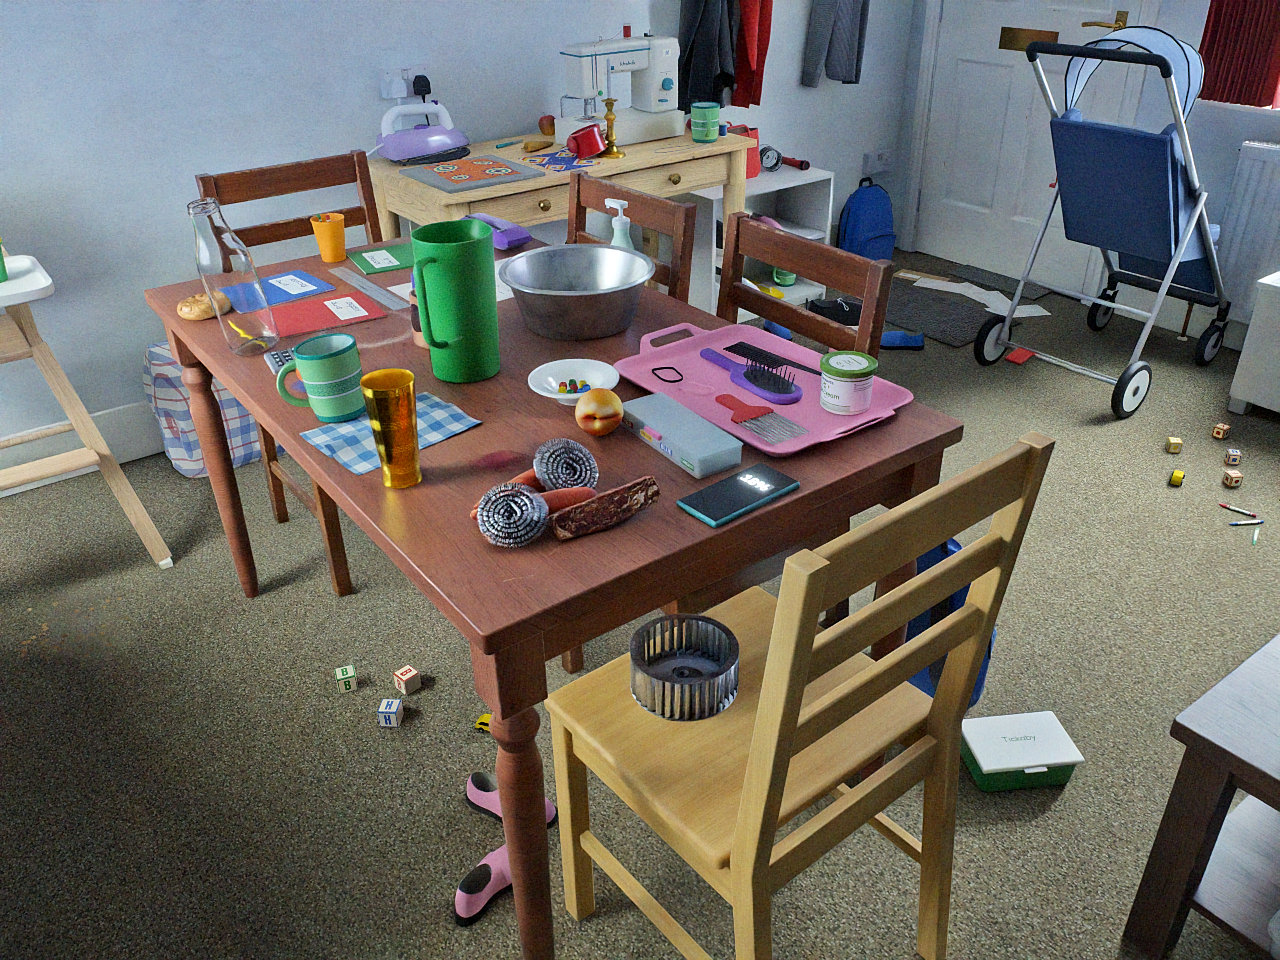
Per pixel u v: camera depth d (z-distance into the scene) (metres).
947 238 4.438
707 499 1.290
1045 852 1.734
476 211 2.753
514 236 2.218
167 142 2.743
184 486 2.867
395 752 1.962
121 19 2.571
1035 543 2.550
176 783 1.902
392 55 3.013
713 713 1.395
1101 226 3.193
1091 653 2.182
